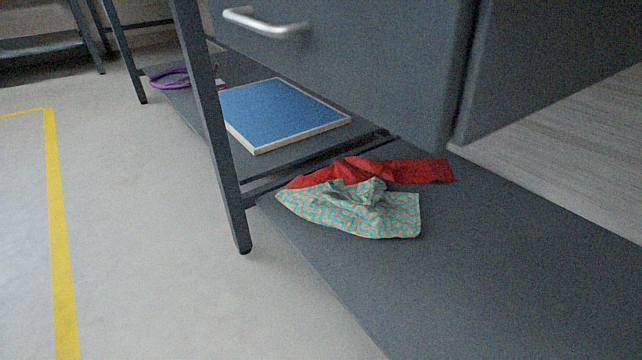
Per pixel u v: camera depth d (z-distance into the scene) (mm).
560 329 619
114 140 1729
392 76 248
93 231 1190
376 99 271
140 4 3103
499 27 213
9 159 1608
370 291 697
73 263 1075
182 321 900
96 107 2081
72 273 1042
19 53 2320
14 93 2321
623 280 699
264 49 405
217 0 471
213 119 817
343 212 852
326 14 285
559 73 289
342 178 990
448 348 598
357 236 824
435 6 199
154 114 1970
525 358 580
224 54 2135
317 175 1002
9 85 2457
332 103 1470
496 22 209
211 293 968
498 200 916
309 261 766
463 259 757
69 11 2852
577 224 834
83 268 1057
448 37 199
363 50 263
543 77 276
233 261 1061
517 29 225
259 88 1587
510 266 737
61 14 2833
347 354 816
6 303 962
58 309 941
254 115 1351
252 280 1000
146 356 827
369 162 1039
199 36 717
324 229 847
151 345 849
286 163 1097
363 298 684
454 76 213
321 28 298
